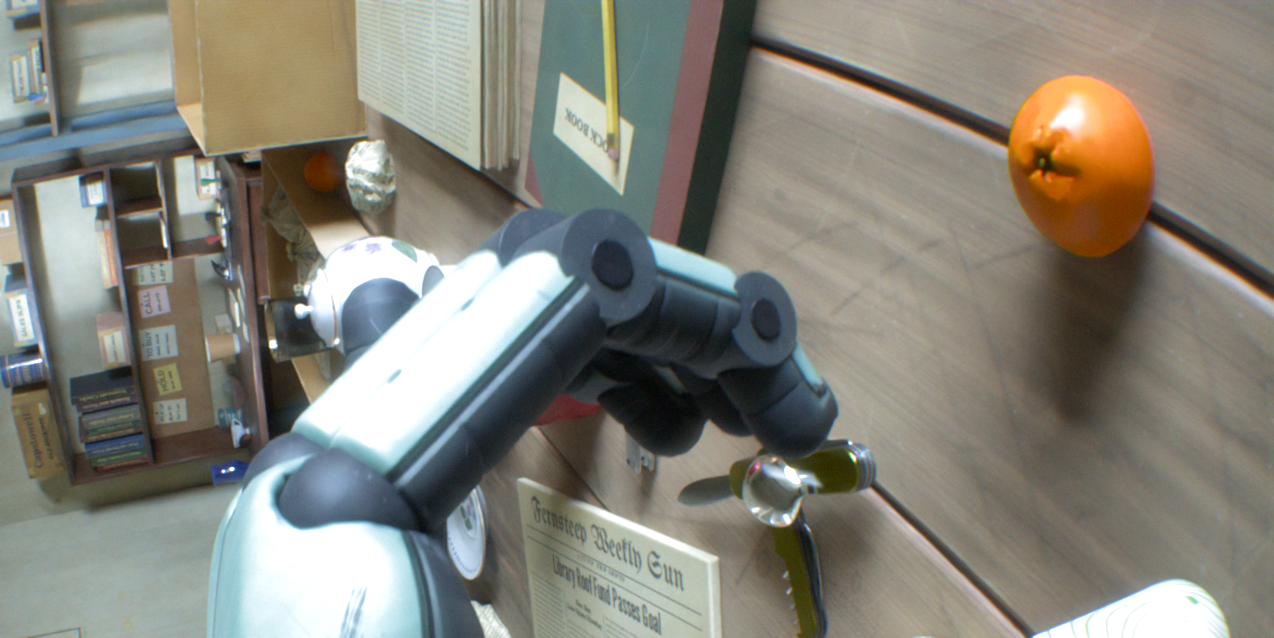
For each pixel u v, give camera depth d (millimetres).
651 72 472
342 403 124
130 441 3380
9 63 2658
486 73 661
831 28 359
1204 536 227
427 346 114
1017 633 328
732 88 433
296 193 1285
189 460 3509
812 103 387
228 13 956
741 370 131
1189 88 196
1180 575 239
